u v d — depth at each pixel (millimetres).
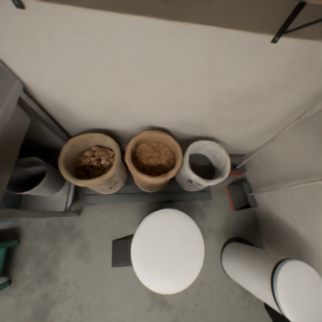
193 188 1197
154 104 823
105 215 1280
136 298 1101
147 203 1365
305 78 701
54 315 1008
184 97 783
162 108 857
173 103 822
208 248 1294
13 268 1070
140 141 932
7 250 1103
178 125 1031
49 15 443
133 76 651
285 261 798
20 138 693
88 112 862
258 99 821
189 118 960
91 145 993
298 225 1057
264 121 1030
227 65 621
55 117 892
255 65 626
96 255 1165
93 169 934
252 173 1516
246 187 1454
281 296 720
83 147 962
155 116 925
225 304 1161
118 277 1133
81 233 1207
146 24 474
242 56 587
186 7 439
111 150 1077
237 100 821
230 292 1195
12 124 652
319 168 931
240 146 1418
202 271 1223
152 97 773
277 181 1228
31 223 1186
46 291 1048
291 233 1107
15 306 999
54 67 596
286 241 1146
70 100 768
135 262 612
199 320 1103
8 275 1052
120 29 484
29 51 536
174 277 606
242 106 871
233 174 1571
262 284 822
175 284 600
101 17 453
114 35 500
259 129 1131
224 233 1359
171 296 1133
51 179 969
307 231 998
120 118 928
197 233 685
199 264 641
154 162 927
